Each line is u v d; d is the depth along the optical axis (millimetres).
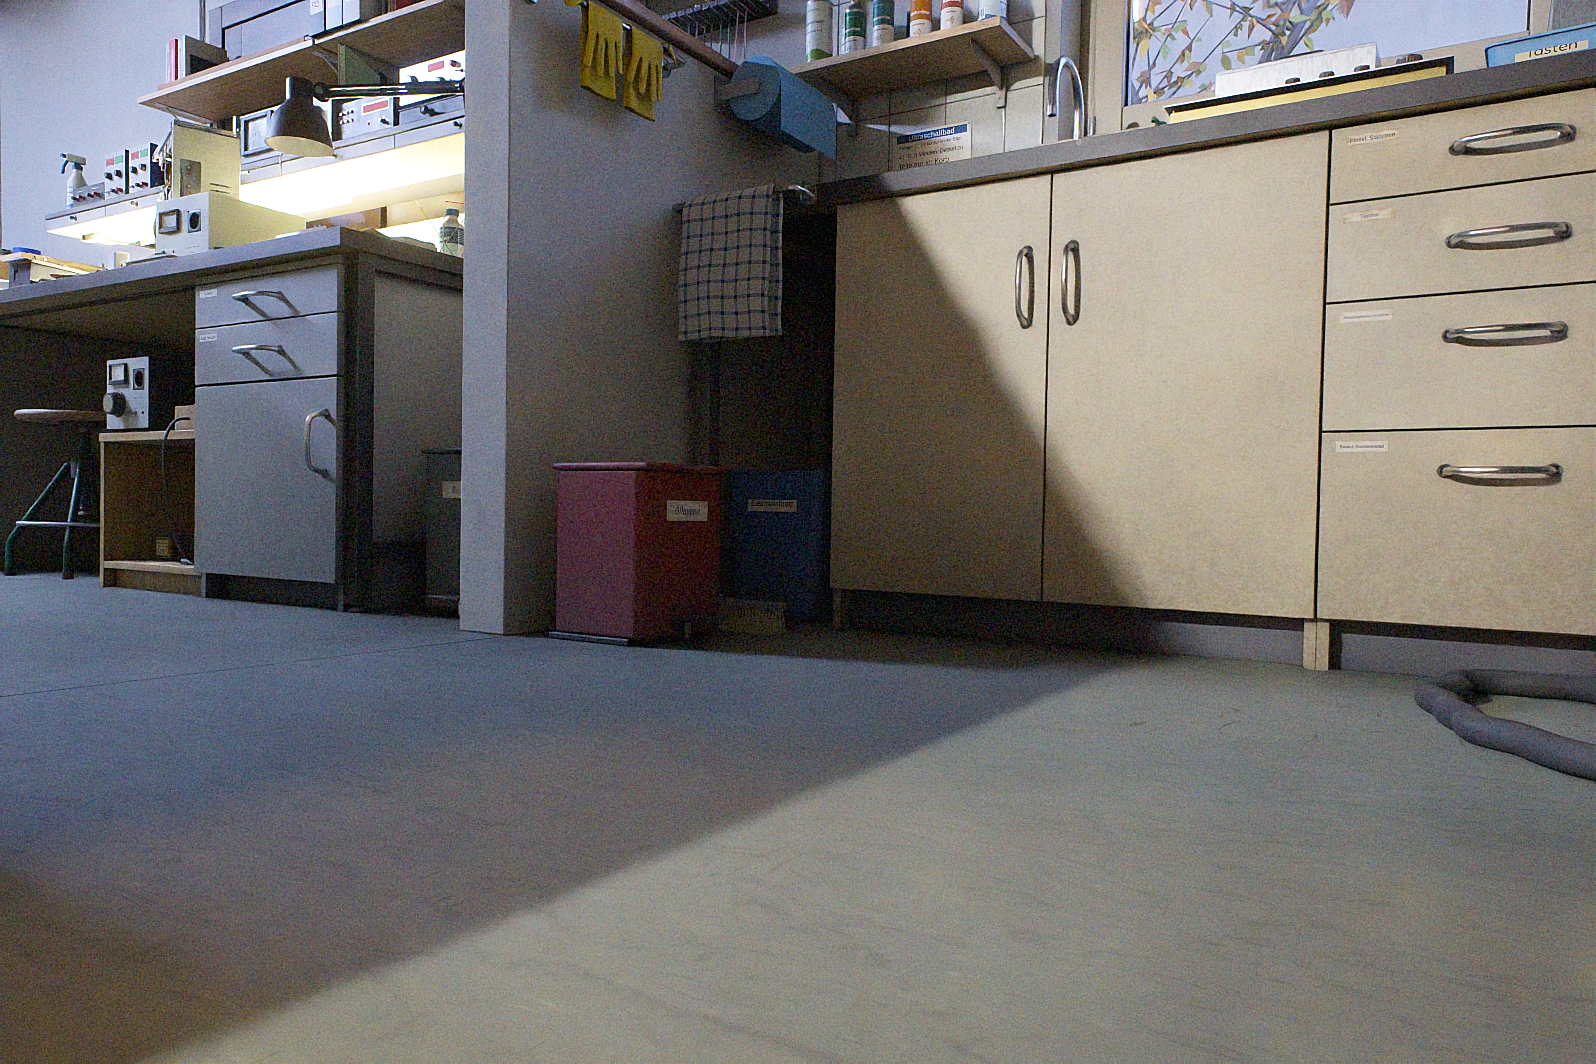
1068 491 1896
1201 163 1775
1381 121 1654
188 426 2645
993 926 625
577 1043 482
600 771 970
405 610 2372
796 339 2755
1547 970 584
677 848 756
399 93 2606
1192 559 1786
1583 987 564
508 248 1939
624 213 2194
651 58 2140
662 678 1498
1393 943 615
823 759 1031
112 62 4700
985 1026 504
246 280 2452
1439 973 576
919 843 777
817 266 2689
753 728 1170
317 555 2323
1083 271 1879
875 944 596
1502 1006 540
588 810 846
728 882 689
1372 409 1646
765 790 914
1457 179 1588
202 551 2555
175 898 649
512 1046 478
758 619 2052
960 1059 474
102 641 1786
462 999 522
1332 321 1674
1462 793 956
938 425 2027
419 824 803
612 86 2066
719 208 2163
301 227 2853
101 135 4756
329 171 3147
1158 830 822
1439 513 1601
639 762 1006
